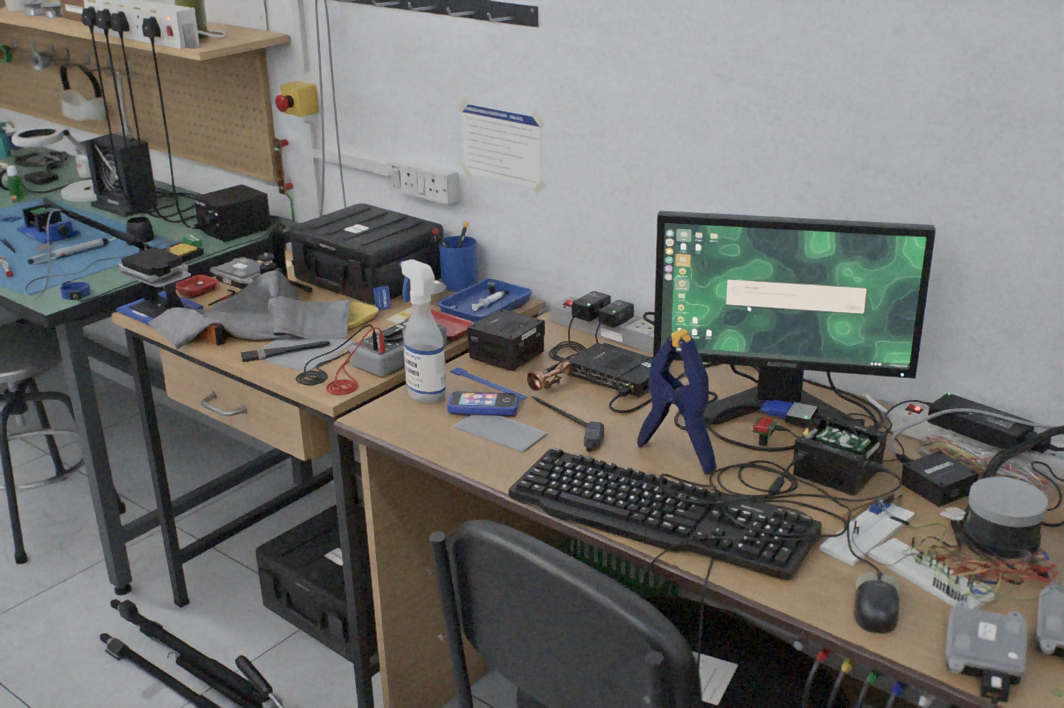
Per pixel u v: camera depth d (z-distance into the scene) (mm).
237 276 2589
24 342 2973
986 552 1669
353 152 2761
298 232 2576
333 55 2689
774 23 1979
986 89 1798
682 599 2069
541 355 2273
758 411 2059
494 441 1977
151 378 3556
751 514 1724
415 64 2536
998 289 1895
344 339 2350
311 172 2861
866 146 1952
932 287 1965
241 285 2589
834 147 1989
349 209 2700
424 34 2489
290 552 2721
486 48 2395
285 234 2902
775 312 1945
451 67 2473
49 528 3112
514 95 2392
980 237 1884
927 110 1866
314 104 2770
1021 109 1775
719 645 1950
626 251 2349
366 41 2606
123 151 2961
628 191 2294
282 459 3143
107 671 2603
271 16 2777
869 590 1542
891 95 1895
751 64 2033
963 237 1901
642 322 2317
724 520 1714
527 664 1626
